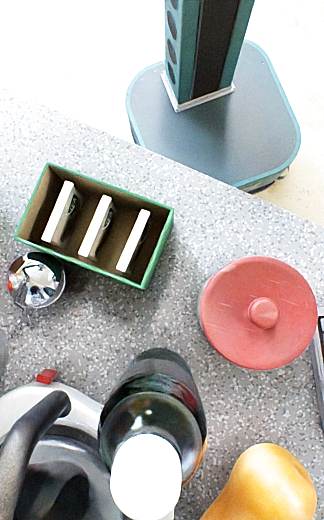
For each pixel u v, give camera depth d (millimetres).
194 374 356
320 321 339
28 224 329
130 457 156
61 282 328
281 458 299
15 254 376
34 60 1383
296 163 1296
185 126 1059
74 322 366
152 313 364
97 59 1372
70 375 361
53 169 332
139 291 366
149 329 362
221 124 1055
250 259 281
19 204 382
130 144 383
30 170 385
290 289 278
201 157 1047
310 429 346
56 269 324
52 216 325
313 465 342
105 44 1376
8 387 363
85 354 363
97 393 358
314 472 342
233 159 1042
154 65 1084
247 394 352
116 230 370
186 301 363
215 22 765
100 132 386
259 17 1359
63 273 336
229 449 347
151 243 367
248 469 298
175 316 362
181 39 783
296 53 1338
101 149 384
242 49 1075
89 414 319
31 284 313
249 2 744
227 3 724
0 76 1383
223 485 344
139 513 154
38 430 209
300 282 277
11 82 1378
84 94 1360
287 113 1049
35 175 384
